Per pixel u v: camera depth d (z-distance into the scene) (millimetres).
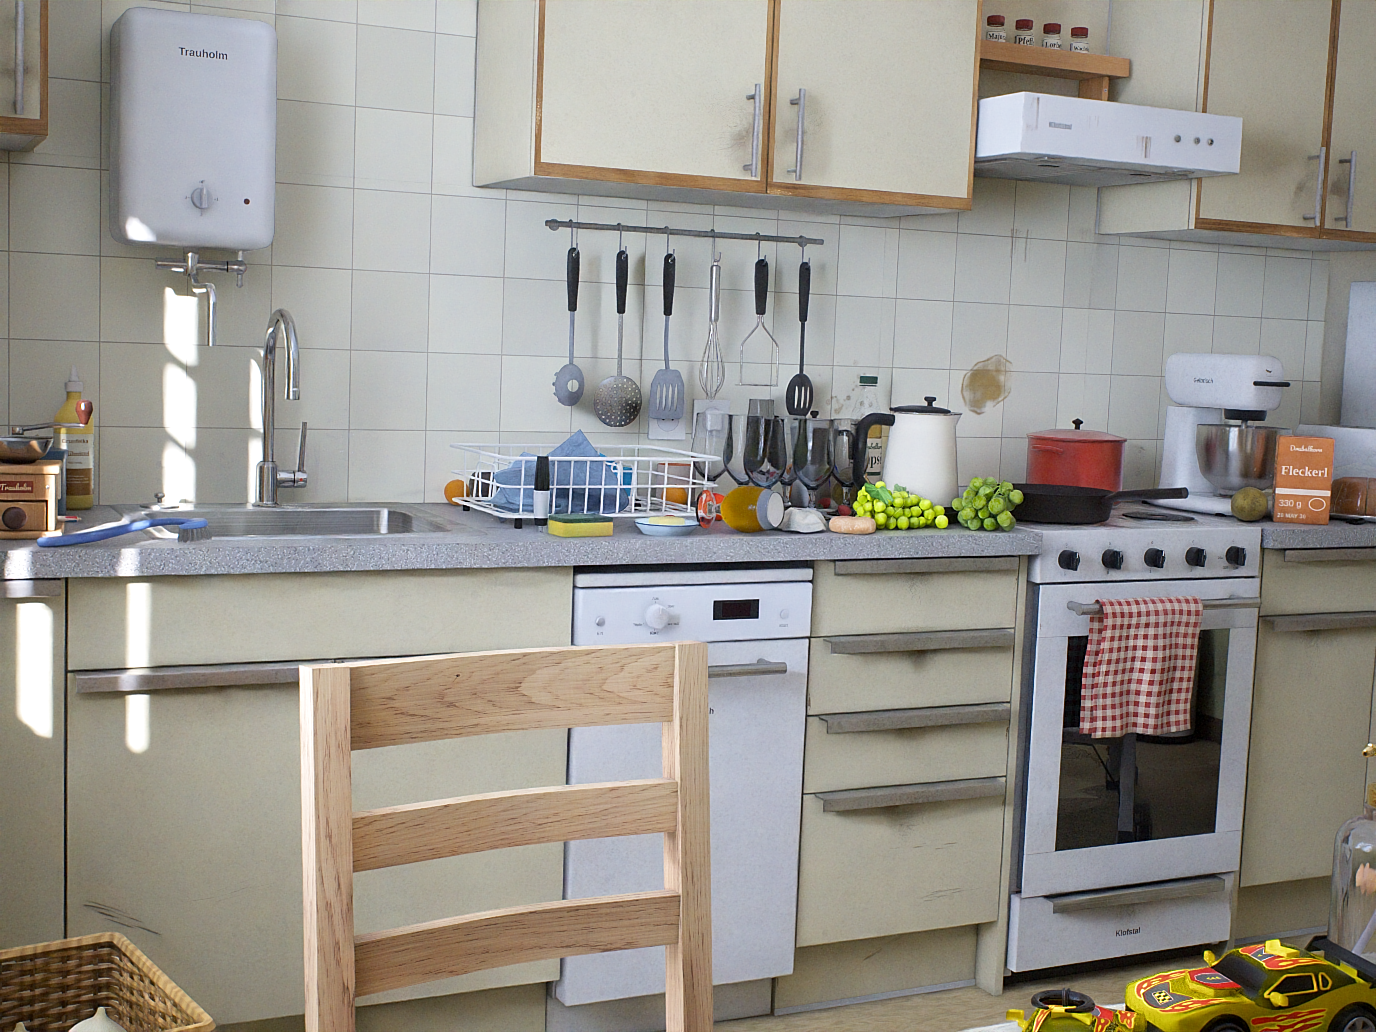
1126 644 3293
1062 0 3892
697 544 2940
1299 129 3799
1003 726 3312
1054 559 3293
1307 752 3666
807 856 3151
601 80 3084
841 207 3492
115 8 3023
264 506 3140
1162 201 3788
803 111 3216
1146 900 3445
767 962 3124
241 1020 2726
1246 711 3540
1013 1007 3319
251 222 2978
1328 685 3672
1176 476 3943
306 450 3251
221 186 2950
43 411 3043
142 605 2592
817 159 3289
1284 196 3801
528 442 3442
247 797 2692
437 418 3355
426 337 3329
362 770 2768
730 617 3010
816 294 3689
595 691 1677
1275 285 4243
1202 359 3853
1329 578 3640
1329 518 3793
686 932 1710
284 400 3224
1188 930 3548
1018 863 3372
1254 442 3717
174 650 2620
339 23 3193
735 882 3077
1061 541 3296
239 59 2940
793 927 3140
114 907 2622
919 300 3803
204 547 2584
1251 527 3504
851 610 3135
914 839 3250
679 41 3141
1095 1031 1083
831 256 3695
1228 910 3591
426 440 3351
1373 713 3739
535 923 1646
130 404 3105
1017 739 3349
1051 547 3287
